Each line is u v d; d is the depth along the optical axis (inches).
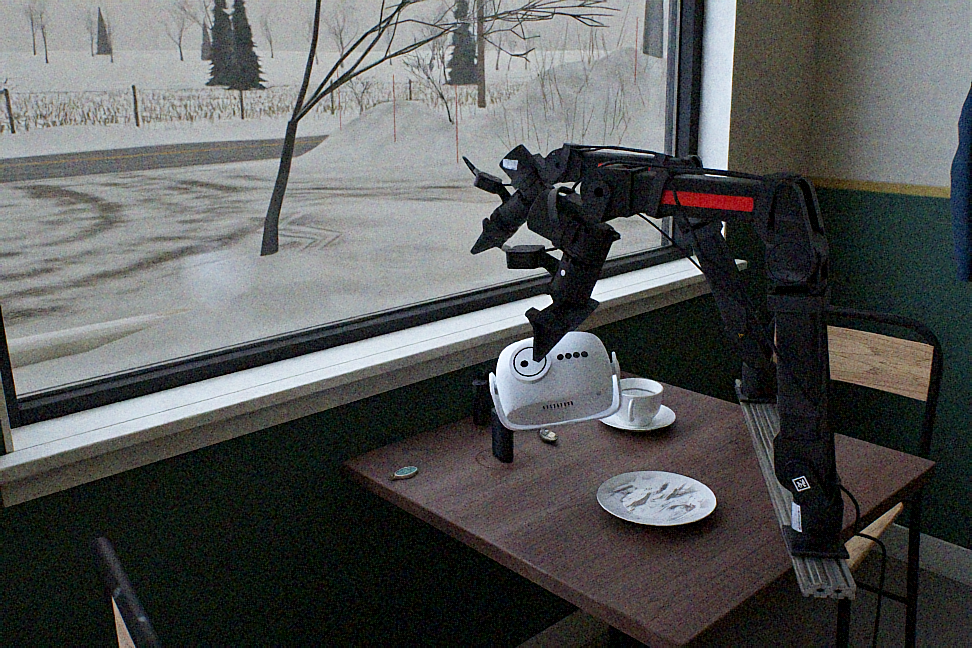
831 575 42.32
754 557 45.53
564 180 65.55
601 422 63.22
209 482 55.72
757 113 89.36
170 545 54.73
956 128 86.40
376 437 64.11
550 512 50.58
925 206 90.00
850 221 96.09
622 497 51.58
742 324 63.08
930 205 89.62
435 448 59.46
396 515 66.83
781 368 42.75
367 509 64.81
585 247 46.51
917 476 54.07
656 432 61.30
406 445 60.03
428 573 70.28
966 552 93.44
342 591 64.69
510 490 53.31
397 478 55.10
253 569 59.15
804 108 95.26
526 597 79.14
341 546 63.83
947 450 93.26
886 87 90.51
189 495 54.96
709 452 57.96
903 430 96.35
